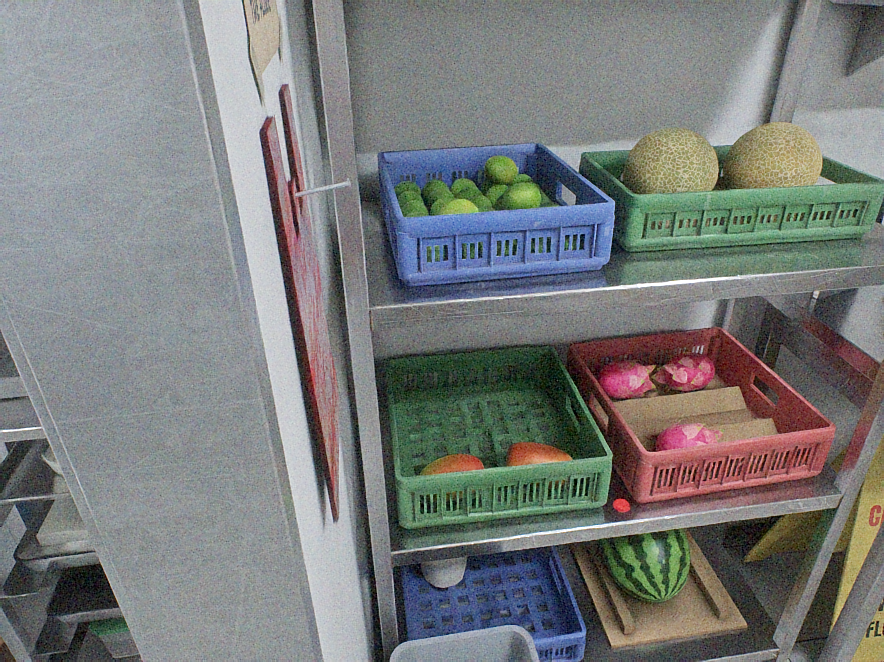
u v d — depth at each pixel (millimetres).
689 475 1130
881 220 1278
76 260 266
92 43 228
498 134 1194
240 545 361
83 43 227
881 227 1021
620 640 1380
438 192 1049
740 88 1218
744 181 1006
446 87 1138
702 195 908
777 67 1209
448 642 1121
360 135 1158
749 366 1330
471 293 841
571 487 1082
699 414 1320
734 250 950
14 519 1466
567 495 1087
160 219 262
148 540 349
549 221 836
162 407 308
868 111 1281
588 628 1420
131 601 370
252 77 377
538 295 838
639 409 1312
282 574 377
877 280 908
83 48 228
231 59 312
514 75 1145
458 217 812
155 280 275
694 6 1132
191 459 326
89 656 1341
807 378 1622
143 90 238
